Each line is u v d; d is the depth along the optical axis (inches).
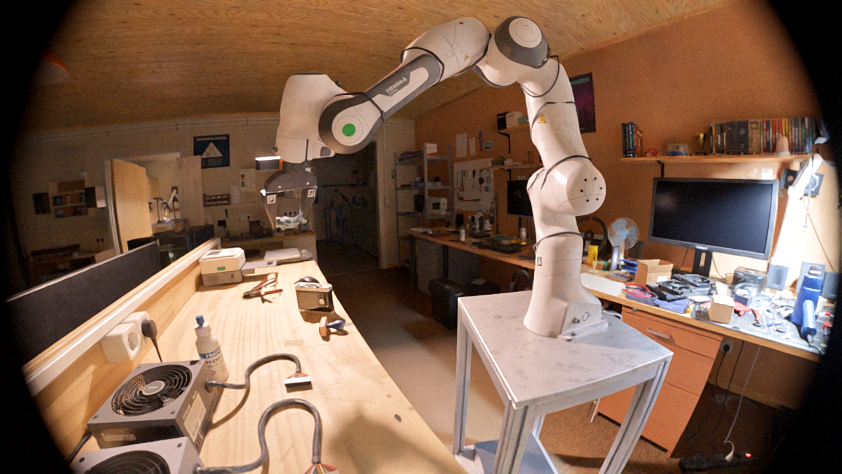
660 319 32.96
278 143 18.72
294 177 21.25
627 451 17.66
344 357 21.49
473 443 42.24
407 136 162.55
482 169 112.09
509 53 16.91
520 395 14.90
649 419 32.80
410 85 17.11
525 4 48.78
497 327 24.27
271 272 46.56
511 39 15.97
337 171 276.19
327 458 11.30
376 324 94.29
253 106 107.85
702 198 36.75
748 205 29.11
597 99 65.14
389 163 159.25
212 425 12.04
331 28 58.39
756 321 22.23
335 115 15.87
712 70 36.86
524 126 85.05
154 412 8.83
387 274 154.25
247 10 43.99
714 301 25.74
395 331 89.15
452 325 88.64
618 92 58.95
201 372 13.12
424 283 118.84
